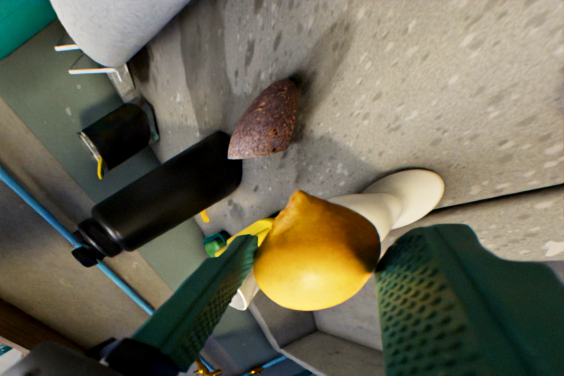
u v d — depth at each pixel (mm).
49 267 473
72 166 379
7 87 312
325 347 636
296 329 697
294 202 60
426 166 122
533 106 85
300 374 976
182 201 243
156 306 595
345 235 58
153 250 498
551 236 105
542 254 112
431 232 53
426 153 118
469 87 93
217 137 218
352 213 59
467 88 94
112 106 346
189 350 53
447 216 131
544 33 75
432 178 121
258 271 85
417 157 122
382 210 115
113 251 277
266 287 88
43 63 306
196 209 267
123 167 396
